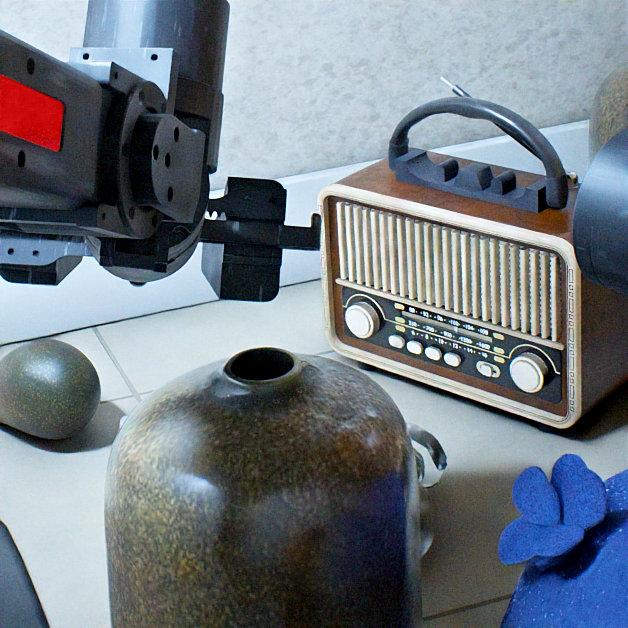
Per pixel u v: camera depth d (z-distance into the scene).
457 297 0.993
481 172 1.001
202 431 0.649
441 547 0.868
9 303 1.155
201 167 0.612
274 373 0.736
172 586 0.636
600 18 1.252
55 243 0.743
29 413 0.986
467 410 1.011
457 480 0.932
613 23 1.256
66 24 1.122
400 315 1.037
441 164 1.018
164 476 0.640
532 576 0.645
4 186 0.482
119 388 1.082
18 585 0.864
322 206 1.053
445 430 0.989
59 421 0.983
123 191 0.554
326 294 1.073
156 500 0.638
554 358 0.954
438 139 1.238
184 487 0.633
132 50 0.626
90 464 0.987
